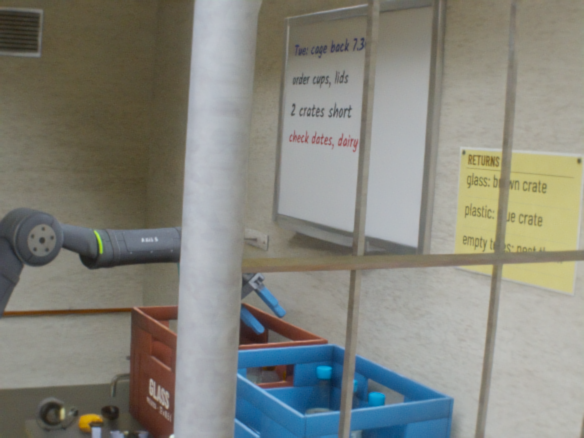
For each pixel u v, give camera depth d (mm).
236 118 306
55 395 2962
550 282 1352
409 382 1577
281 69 2129
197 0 307
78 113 2895
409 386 1577
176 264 2786
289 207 2098
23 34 2764
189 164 311
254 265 321
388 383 1636
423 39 1634
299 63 2060
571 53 1313
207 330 311
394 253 1736
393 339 1735
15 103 2789
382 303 1771
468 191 1534
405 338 1699
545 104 1367
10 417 2892
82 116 2902
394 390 1619
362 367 1716
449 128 1585
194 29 308
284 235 2144
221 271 310
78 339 2983
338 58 1905
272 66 2209
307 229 1920
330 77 1934
